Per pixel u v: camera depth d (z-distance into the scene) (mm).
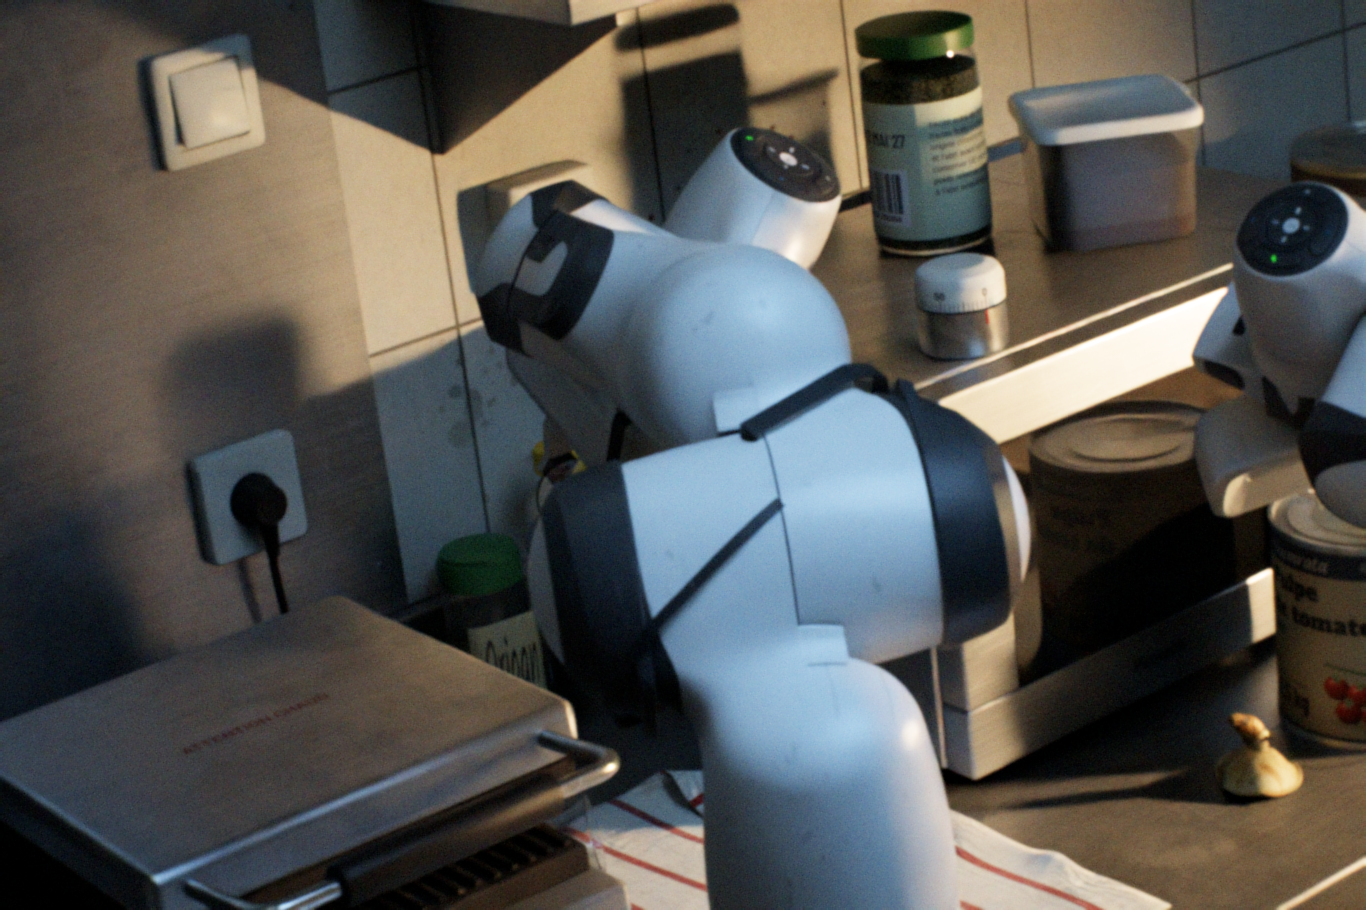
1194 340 2239
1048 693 2223
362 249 2304
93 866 1829
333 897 1745
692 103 2461
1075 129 2311
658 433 1447
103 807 1866
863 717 1312
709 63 2462
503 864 1952
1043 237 2405
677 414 1414
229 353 2252
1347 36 2915
